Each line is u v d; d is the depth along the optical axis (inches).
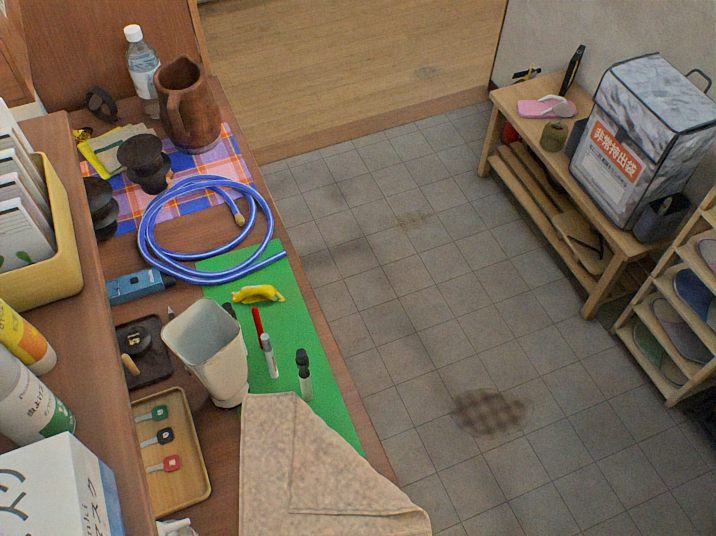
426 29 127.58
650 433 77.32
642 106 64.27
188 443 38.20
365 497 36.00
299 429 38.25
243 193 49.88
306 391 38.35
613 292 83.73
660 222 69.52
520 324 86.63
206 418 39.31
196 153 52.77
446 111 112.59
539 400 80.01
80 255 25.88
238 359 35.03
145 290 44.25
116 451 21.01
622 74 66.75
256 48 124.36
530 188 94.93
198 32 55.87
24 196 22.52
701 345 73.39
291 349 41.99
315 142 108.18
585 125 74.43
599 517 71.57
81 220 26.99
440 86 116.91
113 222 47.32
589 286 84.33
